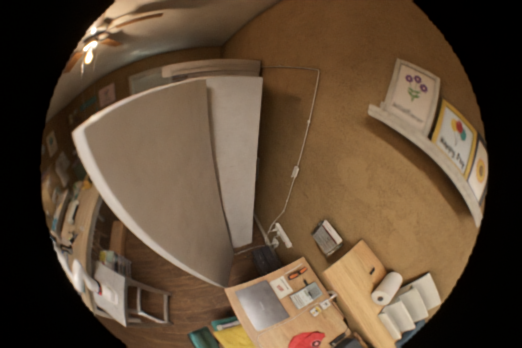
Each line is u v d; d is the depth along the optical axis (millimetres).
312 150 688
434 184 180
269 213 1427
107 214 1386
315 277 768
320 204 704
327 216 664
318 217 733
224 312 911
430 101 135
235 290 676
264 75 933
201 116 458
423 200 219
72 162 960
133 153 189
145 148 223
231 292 660
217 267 806
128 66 1263
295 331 435
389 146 326
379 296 212
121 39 333
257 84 571
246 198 1027
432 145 142
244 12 656
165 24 538
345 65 375
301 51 540
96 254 706
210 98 524
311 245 830
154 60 1542
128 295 592
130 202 185
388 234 343
